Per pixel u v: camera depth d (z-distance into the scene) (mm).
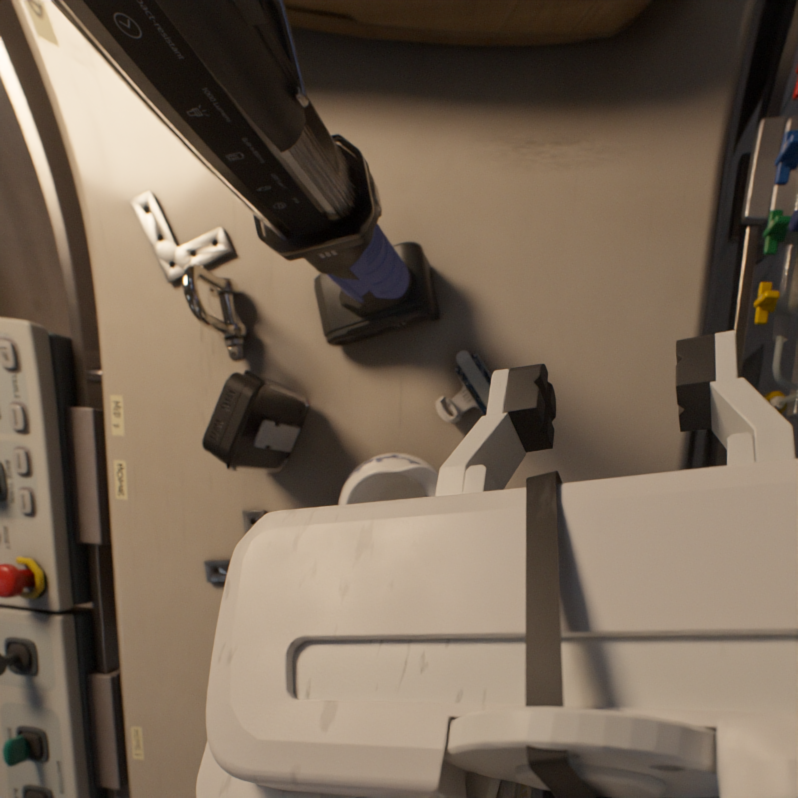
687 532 127
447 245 477
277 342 503
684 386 153
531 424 172
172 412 523
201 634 563
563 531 137
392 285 418
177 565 551
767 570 119
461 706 130
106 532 572
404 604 144
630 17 416
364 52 456
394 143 465
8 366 514
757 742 104
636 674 123
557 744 106
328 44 457
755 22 657
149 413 525
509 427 171
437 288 484
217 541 543
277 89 217
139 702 583
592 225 466
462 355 477
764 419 140
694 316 473
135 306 507
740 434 140
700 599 121
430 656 140
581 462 502
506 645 134
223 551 545
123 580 559
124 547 552
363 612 147
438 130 461
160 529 545
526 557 132
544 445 180
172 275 494
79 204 533
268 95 215
